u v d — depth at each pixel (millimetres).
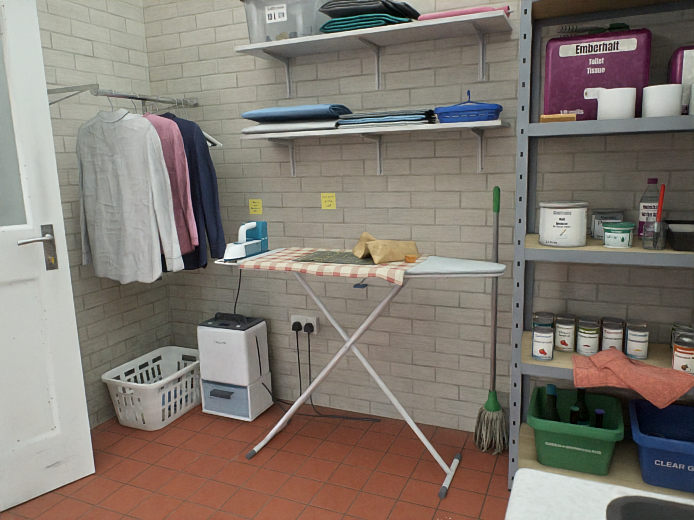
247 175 2797
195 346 3151
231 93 2748
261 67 2653
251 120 2729
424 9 2291
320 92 2550
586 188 2161
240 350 2628
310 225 2699
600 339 2131
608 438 1926
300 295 2796
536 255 1892
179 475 2268
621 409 2085
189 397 2838
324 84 2535
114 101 2734
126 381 2830
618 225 1830
